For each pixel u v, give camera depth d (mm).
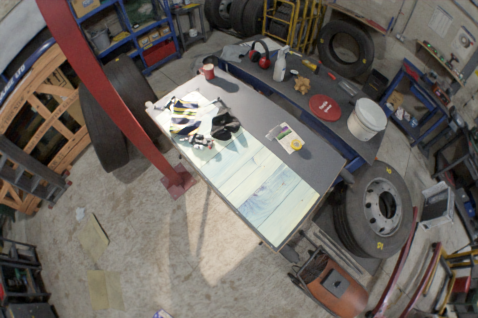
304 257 1362
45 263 1135
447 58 819
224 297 1225
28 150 1059
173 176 1511
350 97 1007
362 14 1551
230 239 1465
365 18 1504
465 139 942
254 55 1097
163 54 2486
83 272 1209
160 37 2197
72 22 280
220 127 974
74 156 1762
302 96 993
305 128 976
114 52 1886
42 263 1121
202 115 1027
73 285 1101
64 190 1622
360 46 1799
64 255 1258
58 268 1156
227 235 1482
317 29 2370
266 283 1275
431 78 1248
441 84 1060
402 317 736
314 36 2528
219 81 1173
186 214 1570
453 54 651
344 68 2291
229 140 943
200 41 3044
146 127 1406
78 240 1376
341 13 1805
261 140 942
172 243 1444
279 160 884
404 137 1932
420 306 796
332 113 916
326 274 913
